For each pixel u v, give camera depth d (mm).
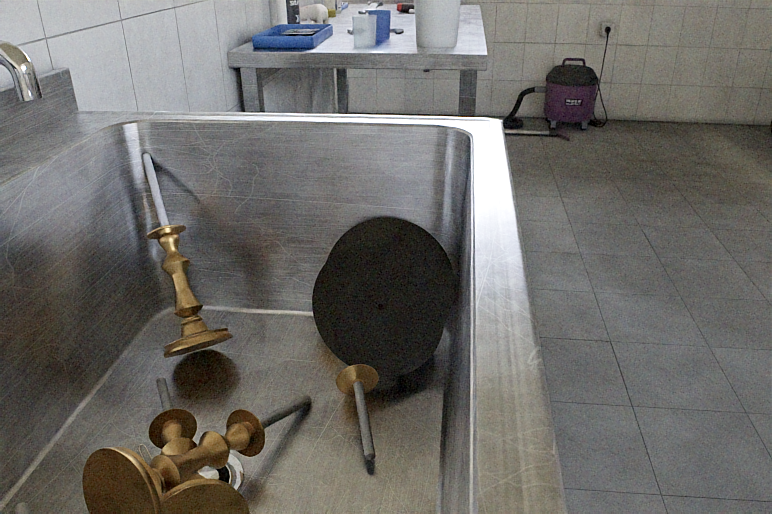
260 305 900
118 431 681
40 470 628
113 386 751
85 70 878
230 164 811
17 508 518
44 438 655
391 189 800
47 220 659
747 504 1321
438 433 677
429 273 804
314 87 2257
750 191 2994
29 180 630
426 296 789
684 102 4083
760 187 3043
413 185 794
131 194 819
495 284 407
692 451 1467
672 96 4075
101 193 759
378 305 781
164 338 843
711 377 1716
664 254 2394
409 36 1600
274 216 836
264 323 875
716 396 1644
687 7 3811
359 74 4258
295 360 798
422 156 776
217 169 817
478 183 575
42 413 652
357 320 742
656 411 1596
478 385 315
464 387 379
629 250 2427
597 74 4069
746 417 1568
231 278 887
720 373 1732
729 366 1760
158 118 800
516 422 291
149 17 1051
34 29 765
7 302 601
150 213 846
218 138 798
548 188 3035
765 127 4038
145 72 1049
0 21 705
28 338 631
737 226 2625
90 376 739
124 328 815
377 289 768
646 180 3132
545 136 3836
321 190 812
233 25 1438
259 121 784
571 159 3433
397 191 800
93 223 744
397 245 804
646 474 1406
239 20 1474
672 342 1870
